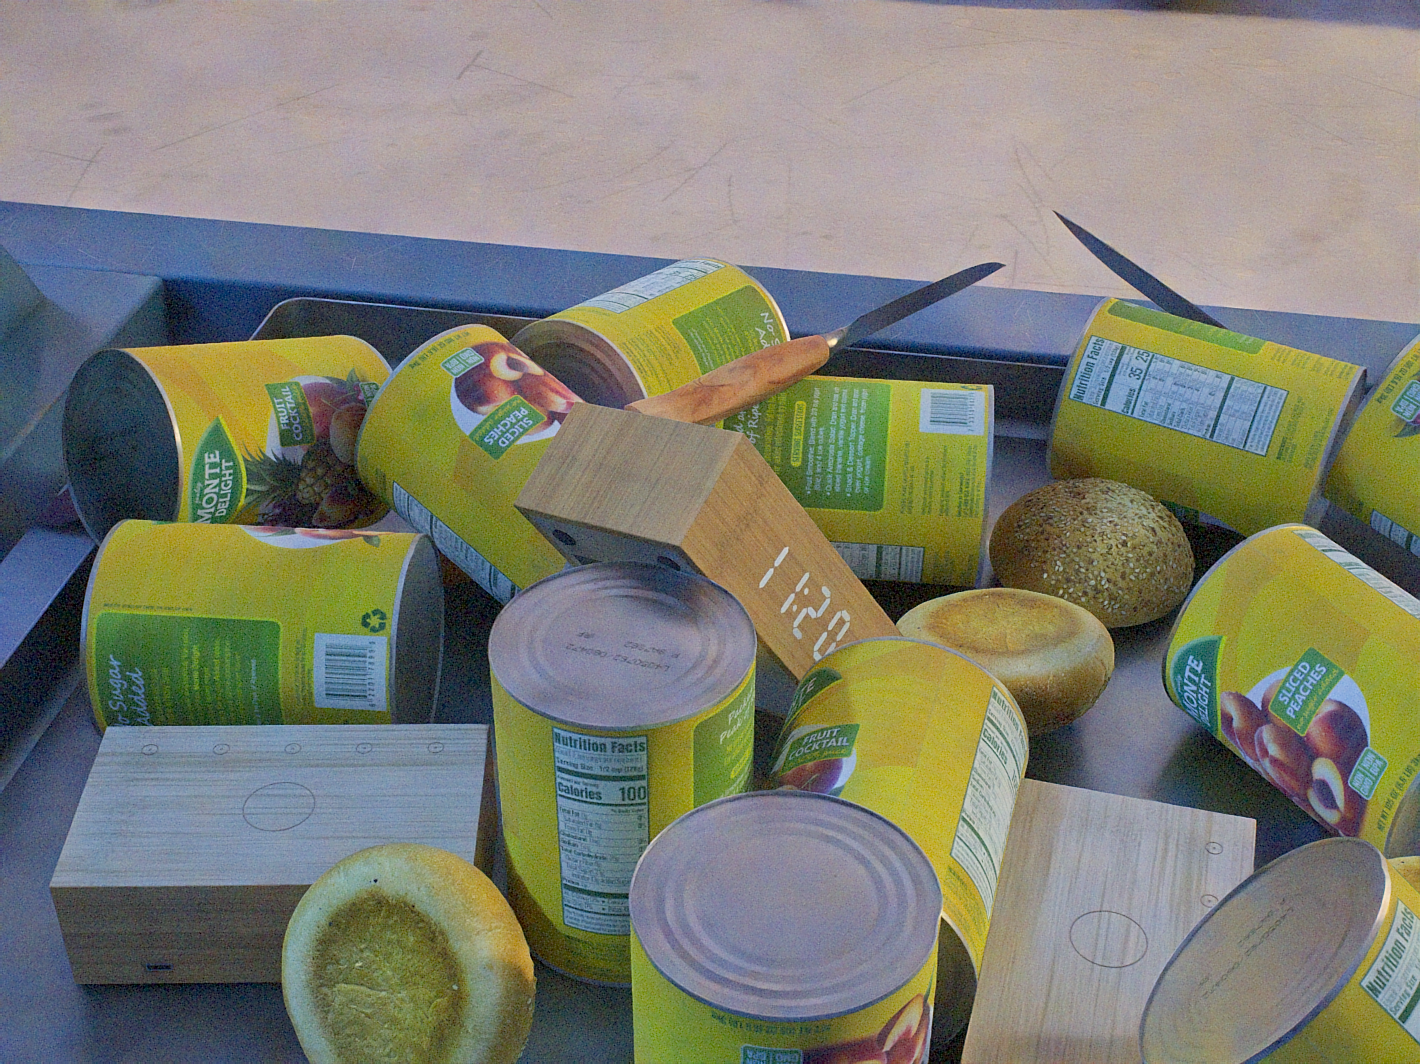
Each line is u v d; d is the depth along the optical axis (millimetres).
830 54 1562
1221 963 486
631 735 531
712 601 577
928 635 663
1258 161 1398
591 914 572
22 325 854
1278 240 1297
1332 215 1327
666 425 602
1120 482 760
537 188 1359
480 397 693
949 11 1641
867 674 591
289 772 602
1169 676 659
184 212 1327
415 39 1587
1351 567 637
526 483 618
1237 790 659
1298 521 730
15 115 1460
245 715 634
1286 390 729
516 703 541
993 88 1506
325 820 585
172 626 628
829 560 629
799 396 721
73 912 568
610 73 1529
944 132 1438
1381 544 776
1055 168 1388
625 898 566
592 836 554
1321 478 731
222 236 925
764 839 495
